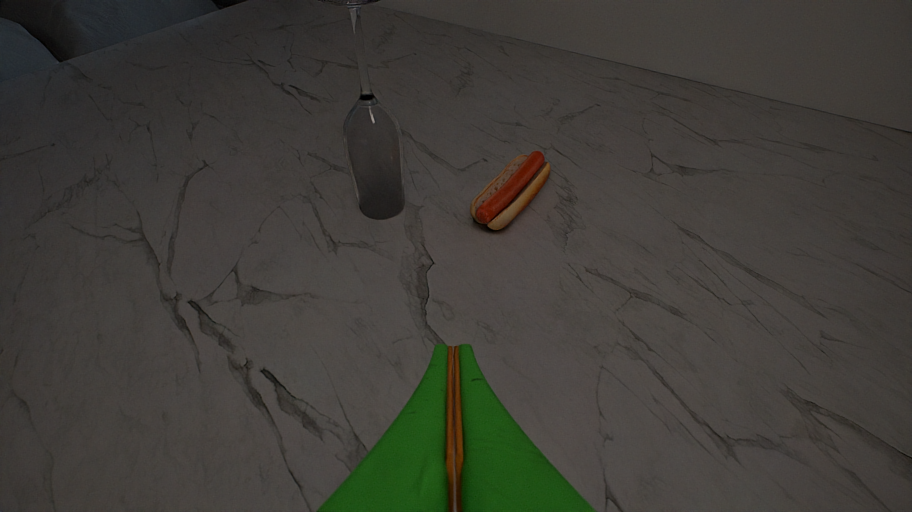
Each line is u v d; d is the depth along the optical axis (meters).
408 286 0.420
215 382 0.351
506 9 0.818
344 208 0.498
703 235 0.468
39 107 0.657
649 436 0.322
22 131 0.610
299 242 0.460
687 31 0.683
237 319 0.393
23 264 0.439
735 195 0.515
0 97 0.678
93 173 0.543
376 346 0.374
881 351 0.371
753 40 0.645
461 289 0.417
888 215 0.491
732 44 0.662
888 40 0.568
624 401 0.341
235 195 0.514
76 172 0.545
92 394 0.344
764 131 0.613
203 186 0.526
